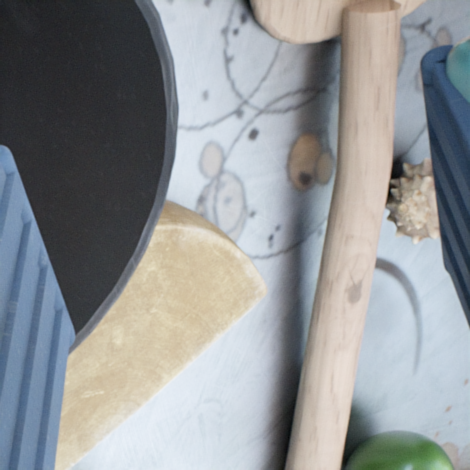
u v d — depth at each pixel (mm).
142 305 360
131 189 262
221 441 460
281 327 448
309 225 429
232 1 362
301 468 472
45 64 282
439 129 105
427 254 477
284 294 440
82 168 275
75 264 271
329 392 448
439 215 117
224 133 385
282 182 411
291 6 366
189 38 359
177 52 359
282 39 373
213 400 446
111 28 249
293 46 384
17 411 107
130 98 256
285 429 479
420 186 425
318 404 452
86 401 363
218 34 365
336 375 443
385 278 469
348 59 382
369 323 477
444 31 421
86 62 267
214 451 460
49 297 122
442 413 540
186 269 364
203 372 435
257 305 434
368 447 494
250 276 382
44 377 118
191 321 374
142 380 373
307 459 468
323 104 404
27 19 282
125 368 366
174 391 431
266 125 394
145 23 234
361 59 379
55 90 282
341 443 465
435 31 418
